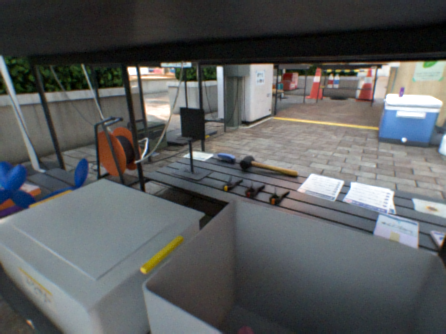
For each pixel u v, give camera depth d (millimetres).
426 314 307
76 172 833
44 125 1784
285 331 474
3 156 1620
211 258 397
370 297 368
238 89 2575
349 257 364
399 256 327
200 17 306
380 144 2063
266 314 494
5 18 120
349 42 455
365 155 1800
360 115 3363
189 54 650
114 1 234
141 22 335
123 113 2329
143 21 329
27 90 1707
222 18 313
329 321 421
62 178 1163
